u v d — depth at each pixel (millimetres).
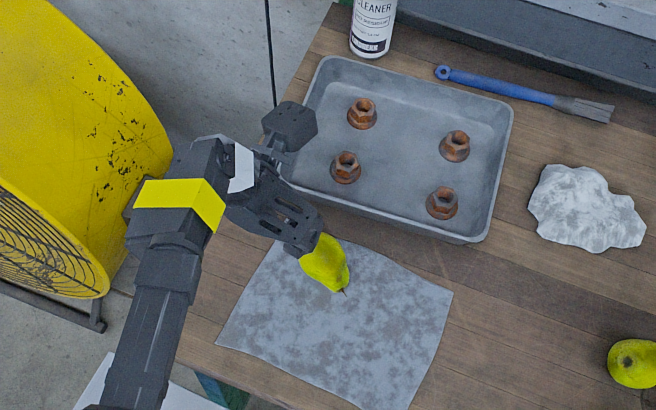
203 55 1506
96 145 1164
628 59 1043
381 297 886
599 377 852
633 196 978
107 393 474
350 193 954
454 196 924
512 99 1050
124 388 477
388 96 1033
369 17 988
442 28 1159
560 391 841
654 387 850
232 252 907
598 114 1017
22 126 1052
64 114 1106
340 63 1015
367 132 1004
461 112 1017
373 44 1038
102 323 1737
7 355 1716
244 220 695
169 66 1599
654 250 939
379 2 958
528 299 896
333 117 1013
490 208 901
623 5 634
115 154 1206
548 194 949
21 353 1720
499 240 935
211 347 845
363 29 1015
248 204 669
